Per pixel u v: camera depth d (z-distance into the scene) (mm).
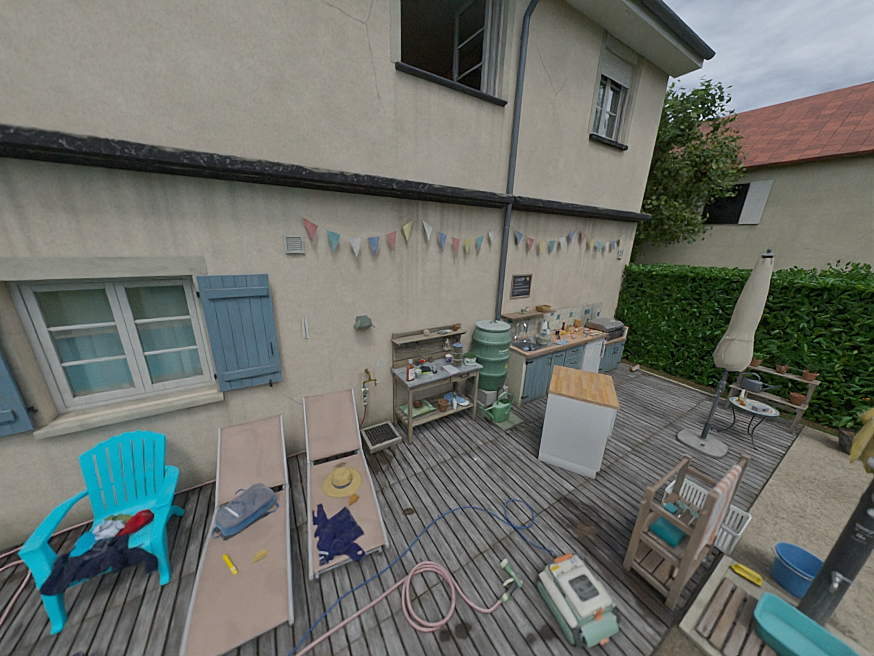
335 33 2508
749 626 1869
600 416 2863
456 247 3638
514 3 3280
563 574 1963
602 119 4769
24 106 1796
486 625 1864
